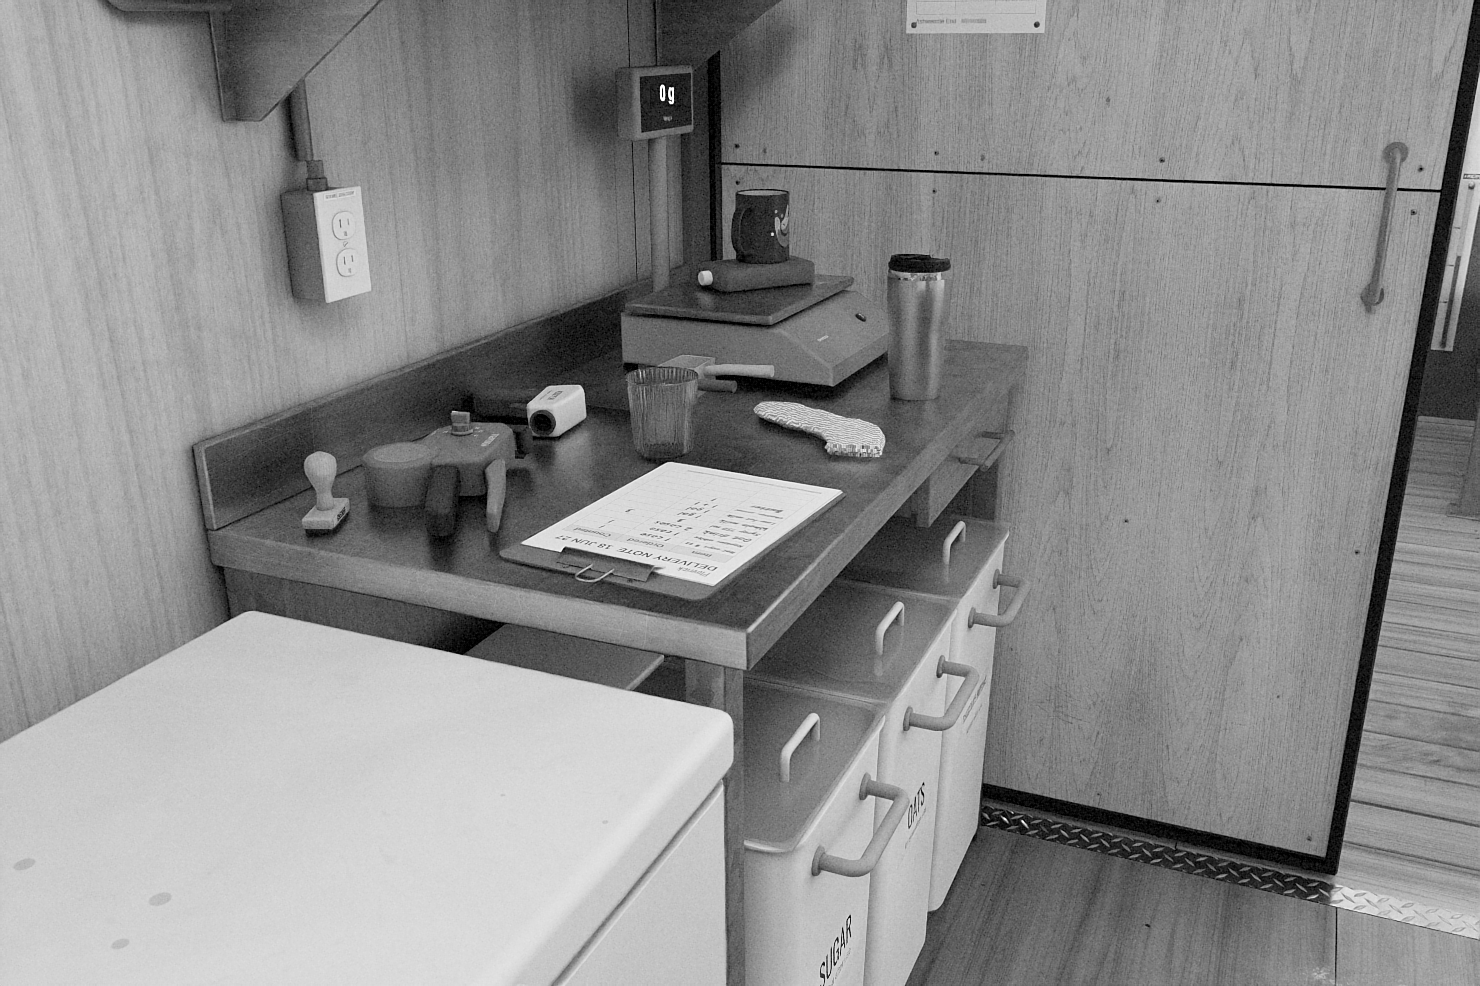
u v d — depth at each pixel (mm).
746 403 1736
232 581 1330
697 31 2028
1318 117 1849
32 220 1098
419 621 1676
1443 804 2423
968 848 2303
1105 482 2142
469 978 766
